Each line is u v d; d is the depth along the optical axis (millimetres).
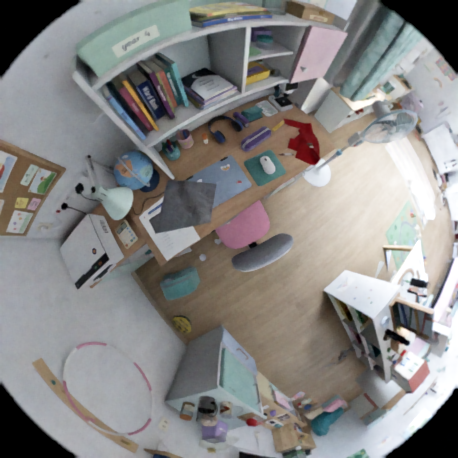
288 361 1550
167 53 342
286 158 880
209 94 478
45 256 635
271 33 338
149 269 1593
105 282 1104
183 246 861
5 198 243
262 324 1572
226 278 1590
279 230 1606
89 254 738
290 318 1573
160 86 352
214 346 1223
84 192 740
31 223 486
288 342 1562
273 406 1041
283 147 883
